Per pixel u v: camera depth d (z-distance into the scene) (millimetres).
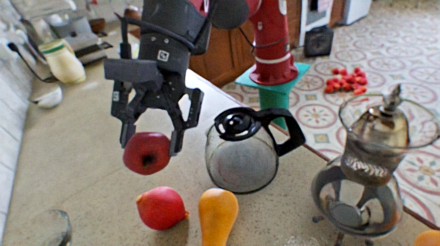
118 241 376
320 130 1716
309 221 348
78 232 402
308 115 1877
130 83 321
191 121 297
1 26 1110
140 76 226
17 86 879
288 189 397
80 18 1412
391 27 2988
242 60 2442
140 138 286
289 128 390
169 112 297
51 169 552
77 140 631
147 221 339
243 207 385
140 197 351
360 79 1979
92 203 448
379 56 2442
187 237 361
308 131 1730
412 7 3436
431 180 1260
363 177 220
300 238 331
